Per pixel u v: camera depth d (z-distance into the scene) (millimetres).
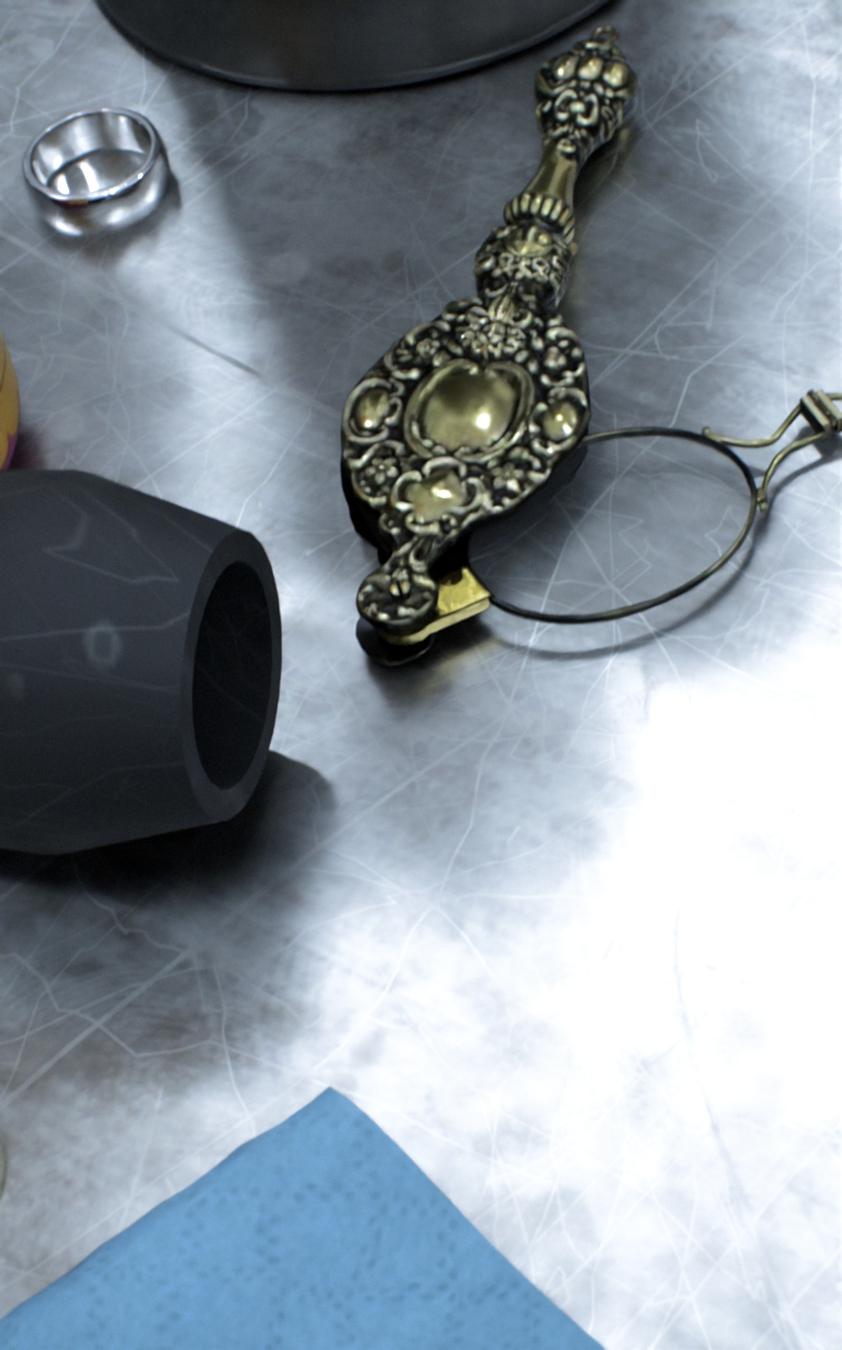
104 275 406
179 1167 312
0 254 411
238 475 377
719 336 381
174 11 427
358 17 416
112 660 311
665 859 329
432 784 341
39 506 319
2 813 319
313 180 412
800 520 359
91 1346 286
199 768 319
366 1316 291
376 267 399
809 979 317
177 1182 311
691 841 331
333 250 402
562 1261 299
